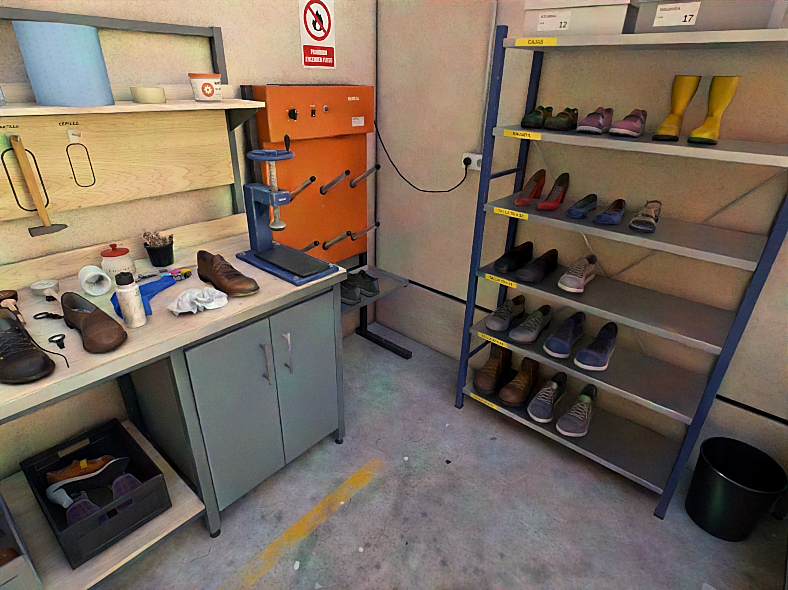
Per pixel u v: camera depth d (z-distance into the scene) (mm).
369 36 2345
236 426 1585
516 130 1681
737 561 1658
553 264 1991
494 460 2054
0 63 1344
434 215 2510
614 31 1441
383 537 1701
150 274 1624
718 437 1803
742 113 1522
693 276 1771
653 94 1666
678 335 1541
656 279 1862
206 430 1491
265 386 1631
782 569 1637
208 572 1570
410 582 1555
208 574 1564
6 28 1331
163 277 1592
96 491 1616
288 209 2148
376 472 1975
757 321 1682
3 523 1500
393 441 2143
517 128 1732
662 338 1922
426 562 1619
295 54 2056
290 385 1729
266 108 1852
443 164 2363
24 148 1404
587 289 1848
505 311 2147
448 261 2550
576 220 1686
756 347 1711
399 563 1613
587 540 1713
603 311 1685
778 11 1254
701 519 1759
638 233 1561
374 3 2305
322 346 1799
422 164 2452
